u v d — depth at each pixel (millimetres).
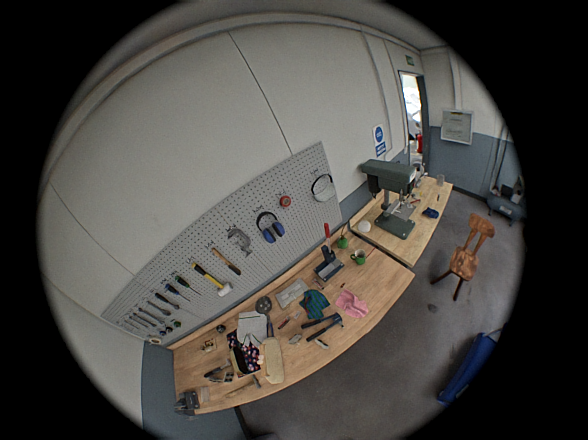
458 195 1520
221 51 345
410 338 877
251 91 504
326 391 863
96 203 357
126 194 438
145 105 328
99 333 404
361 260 908
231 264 810
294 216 894
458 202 1454
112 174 367
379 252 940
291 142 706
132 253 539
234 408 844
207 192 633
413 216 976
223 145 574
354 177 1028
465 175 1282
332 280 969
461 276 688
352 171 992
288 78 529
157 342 774
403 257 811
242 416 791
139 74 237
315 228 1023
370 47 536
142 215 513
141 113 335
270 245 906
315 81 584
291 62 485
